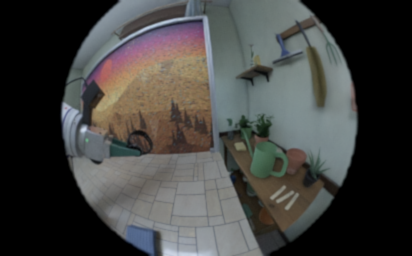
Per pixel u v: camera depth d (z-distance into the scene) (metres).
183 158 0.331
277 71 0.426
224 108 0.883
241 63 0.810
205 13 0.601
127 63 0.250
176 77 0.303
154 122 0.326
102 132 0.086
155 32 0.236
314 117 0.221
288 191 0.178
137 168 0.236
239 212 0.106
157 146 0.347
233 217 0.096
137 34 0.205
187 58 0.292
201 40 0.279
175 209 0.117
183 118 0.337
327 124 0.139
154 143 0.343
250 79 0.737
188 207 0.127
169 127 0.338
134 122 0.313
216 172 0.245
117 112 0.289
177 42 0.269
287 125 0.422
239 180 0.789
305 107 0.276
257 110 0.755
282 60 0.326
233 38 0.735
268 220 0.243
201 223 0.088
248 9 0.335
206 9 0.577
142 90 0.293
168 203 0.130
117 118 0.295
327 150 0.120
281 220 0.075
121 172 0.185
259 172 0.317
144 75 0.281
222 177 0.222
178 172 0.249
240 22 0.568
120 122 0.301
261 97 0.668
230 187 0.181
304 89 0.262
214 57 0.767
